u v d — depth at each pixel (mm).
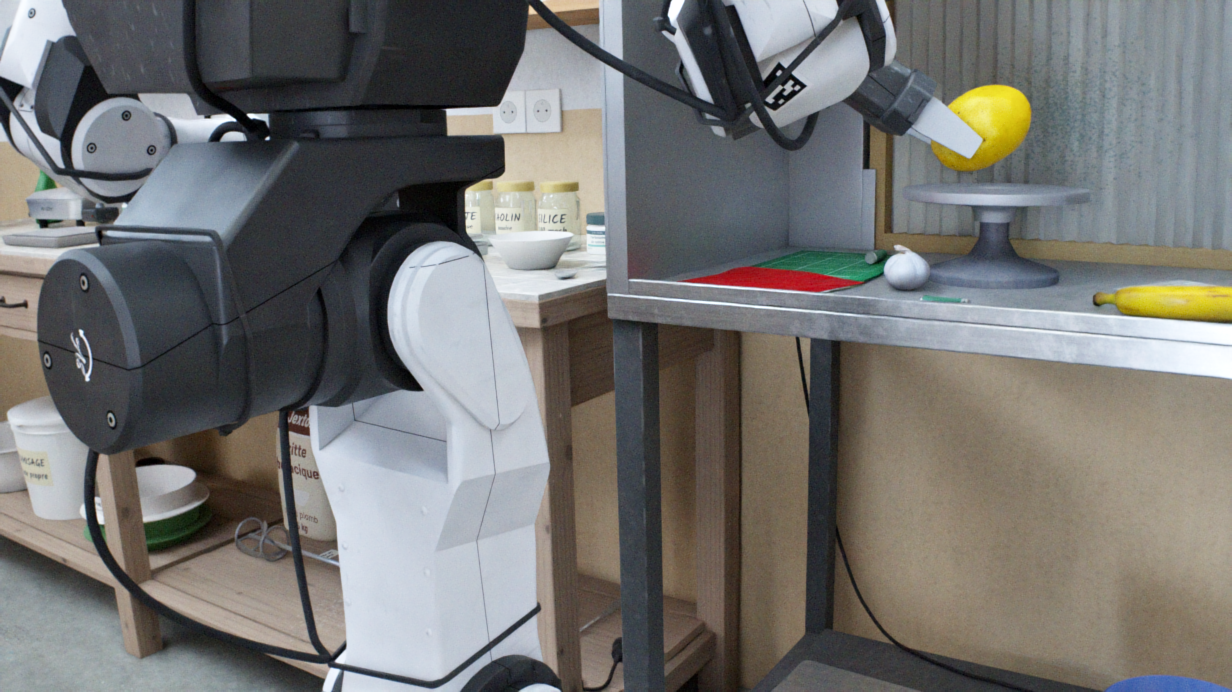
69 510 2458
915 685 1607
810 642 1787
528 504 768
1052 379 1597
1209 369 867
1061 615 1655
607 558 2140
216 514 2509
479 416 683
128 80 582
